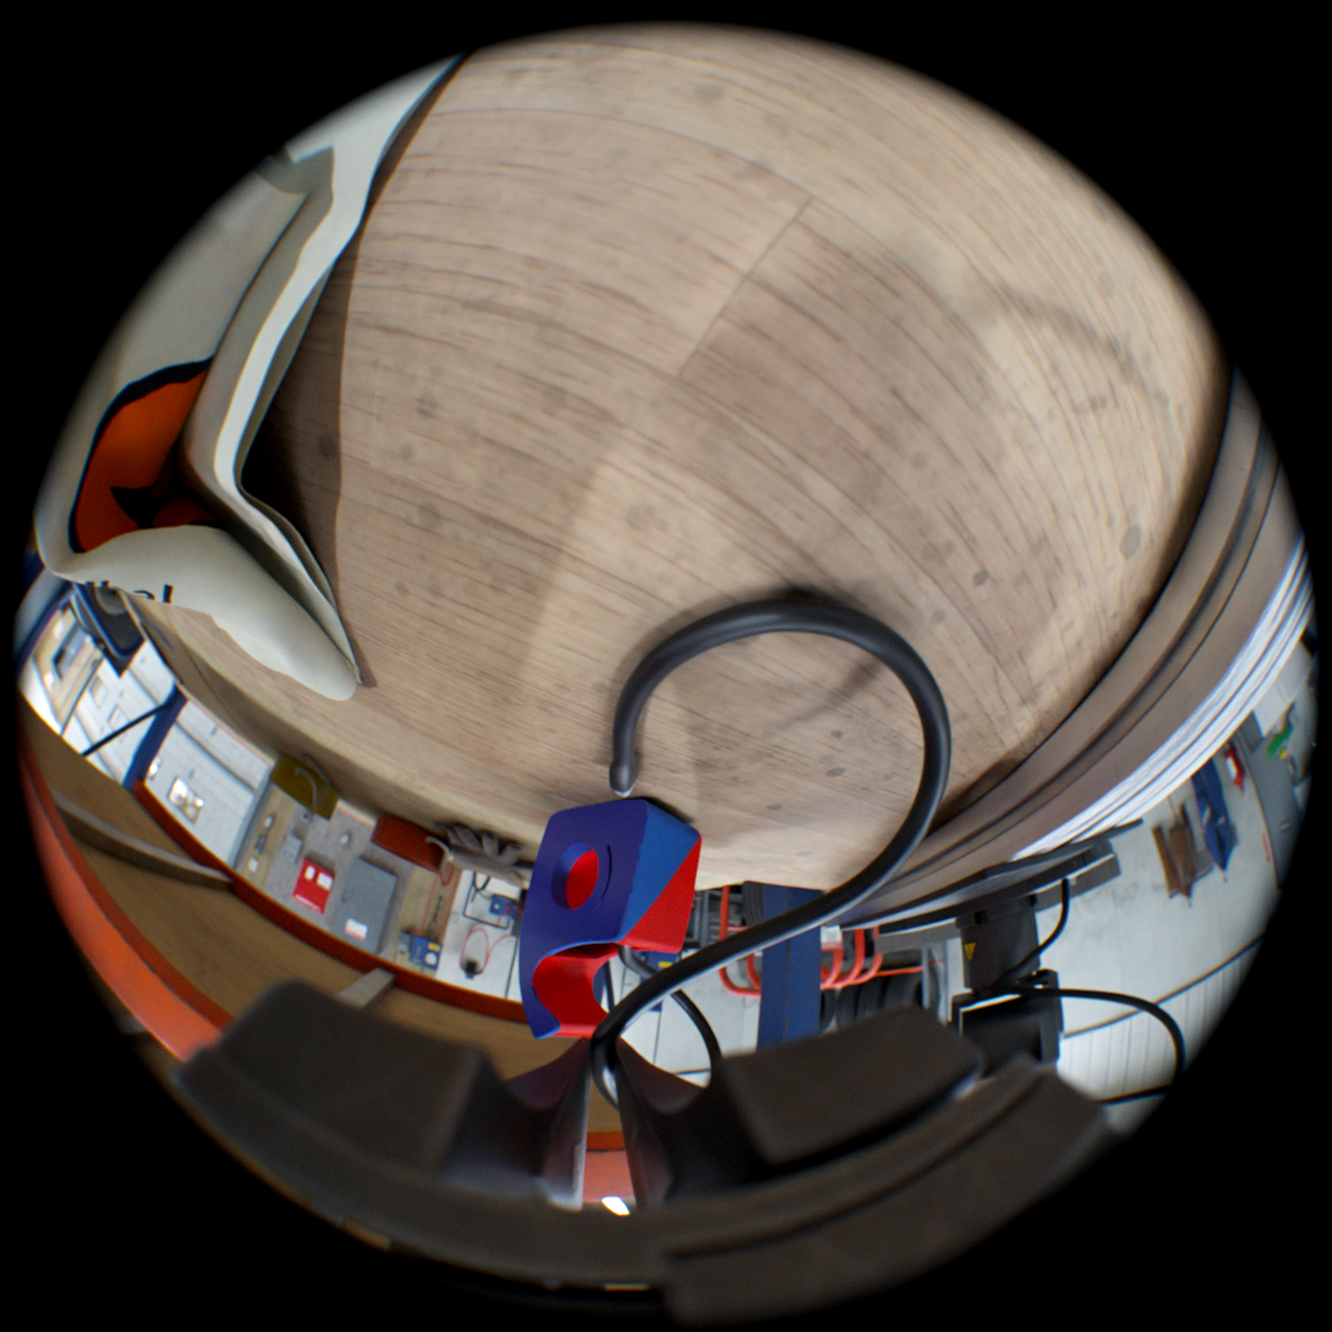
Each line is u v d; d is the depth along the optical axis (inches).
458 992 18.72
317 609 3.64
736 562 2.89
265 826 83.22
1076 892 28.39
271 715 9.82
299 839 91.85
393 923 98.12
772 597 3.10
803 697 4.02
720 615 3.11
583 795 6.79
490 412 2.07
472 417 2.09
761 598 3.12
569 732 5.10
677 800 6.44
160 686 62.97
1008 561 2.33
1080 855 4.26
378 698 5.25
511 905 109.93
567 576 3.16
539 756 5.80
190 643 7.04
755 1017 140.07
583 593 3.29
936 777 2.85
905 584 2.77
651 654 3.52
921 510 2.26
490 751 5.95
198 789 65.75
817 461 2.18
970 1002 5.00
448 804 11.86
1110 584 2.02
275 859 80.54
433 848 17.00
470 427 2.15
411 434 2.15
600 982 24.37
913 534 2.42
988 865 4.94
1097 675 2.95
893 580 2.77
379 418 1.99
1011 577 2.43
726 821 7.03
